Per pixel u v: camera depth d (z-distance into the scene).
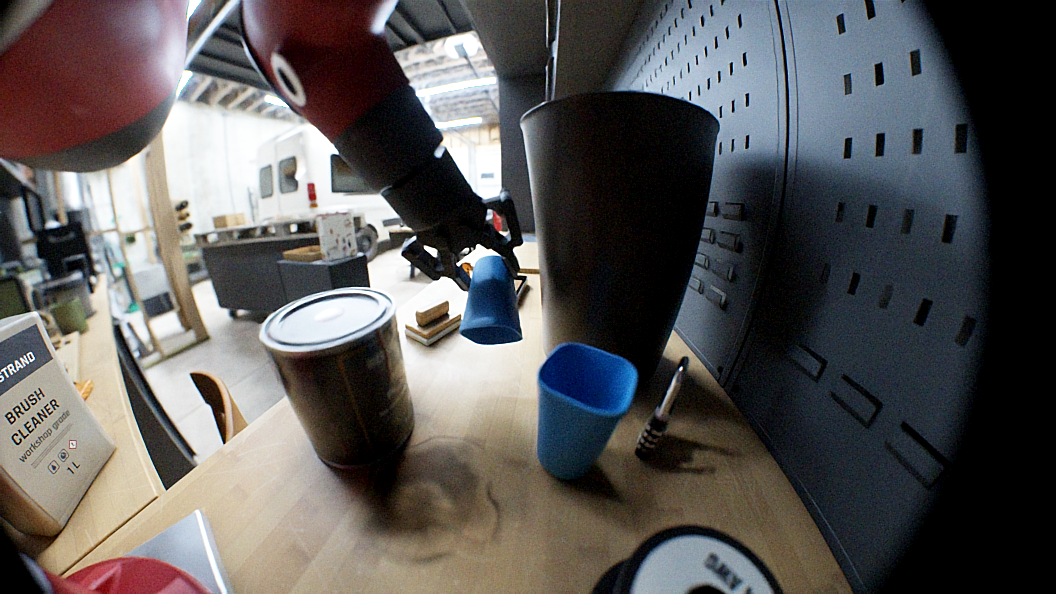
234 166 4.566
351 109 0.134
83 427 0.077
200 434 0.881
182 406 1.022
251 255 1.970
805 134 0.101
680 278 0.191
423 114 0.163
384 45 0.124
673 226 0.168
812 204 0.105
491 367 0.301
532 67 1.154
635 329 0.206
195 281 3.838
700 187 0.162
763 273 0.163
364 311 0.186
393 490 0.149
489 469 0.168
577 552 0.100
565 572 0.090
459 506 0.139
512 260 0.271
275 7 0.063
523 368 0.295
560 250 0.223
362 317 0.176
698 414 0.181
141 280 1.488
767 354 0.147
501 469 0.168
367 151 0.155
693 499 0.110
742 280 0.194
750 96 0.153
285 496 0.130
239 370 1.475
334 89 0.122
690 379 0.230
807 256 0.113
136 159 1.807
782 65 0.103
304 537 0.105
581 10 0.393
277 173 3.424
